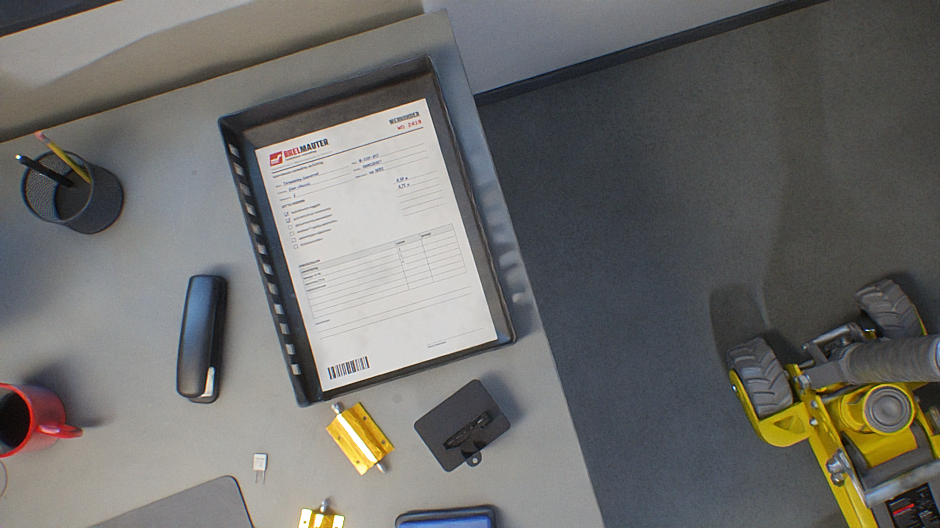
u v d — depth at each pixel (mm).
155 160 1436
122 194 1428
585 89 2177
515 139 2173
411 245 1410
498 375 1397
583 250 2149
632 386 2123
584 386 2126
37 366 1418
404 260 1408
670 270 2140
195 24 1417
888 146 2147
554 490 1382
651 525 2099
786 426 2061
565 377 2129
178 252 1424
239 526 1387
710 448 2108
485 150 1422
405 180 1417
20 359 1419
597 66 2144
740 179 2151
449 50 1435
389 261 1409
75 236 1431
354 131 1425
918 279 2122
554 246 2152
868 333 1992
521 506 1381
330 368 1397
